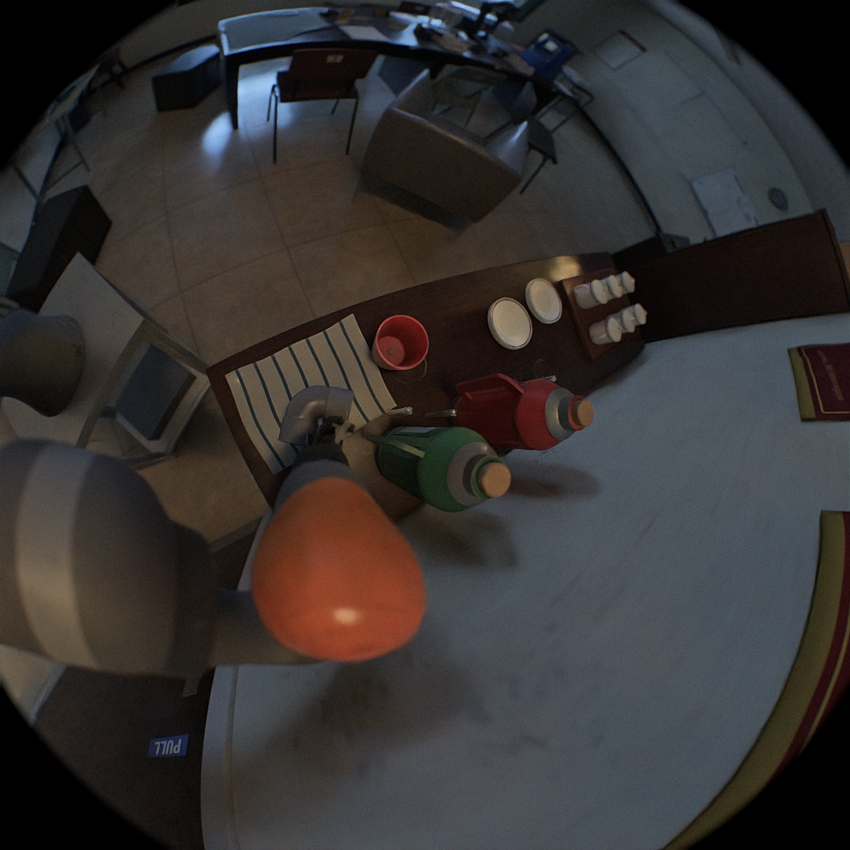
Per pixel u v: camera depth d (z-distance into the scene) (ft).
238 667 1.068
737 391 1.422
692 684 0.363
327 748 0.583
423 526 1.980
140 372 2.726
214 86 2.648
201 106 2.798
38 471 0.179
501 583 1.173
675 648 0.500
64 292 0.968
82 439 1.209
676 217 9.131
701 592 0.599
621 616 0.727
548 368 2.732
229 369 1.664
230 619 0.563
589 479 1.598
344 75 2.388
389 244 4.941
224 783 0.332
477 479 1.142
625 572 0.886
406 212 5.061
